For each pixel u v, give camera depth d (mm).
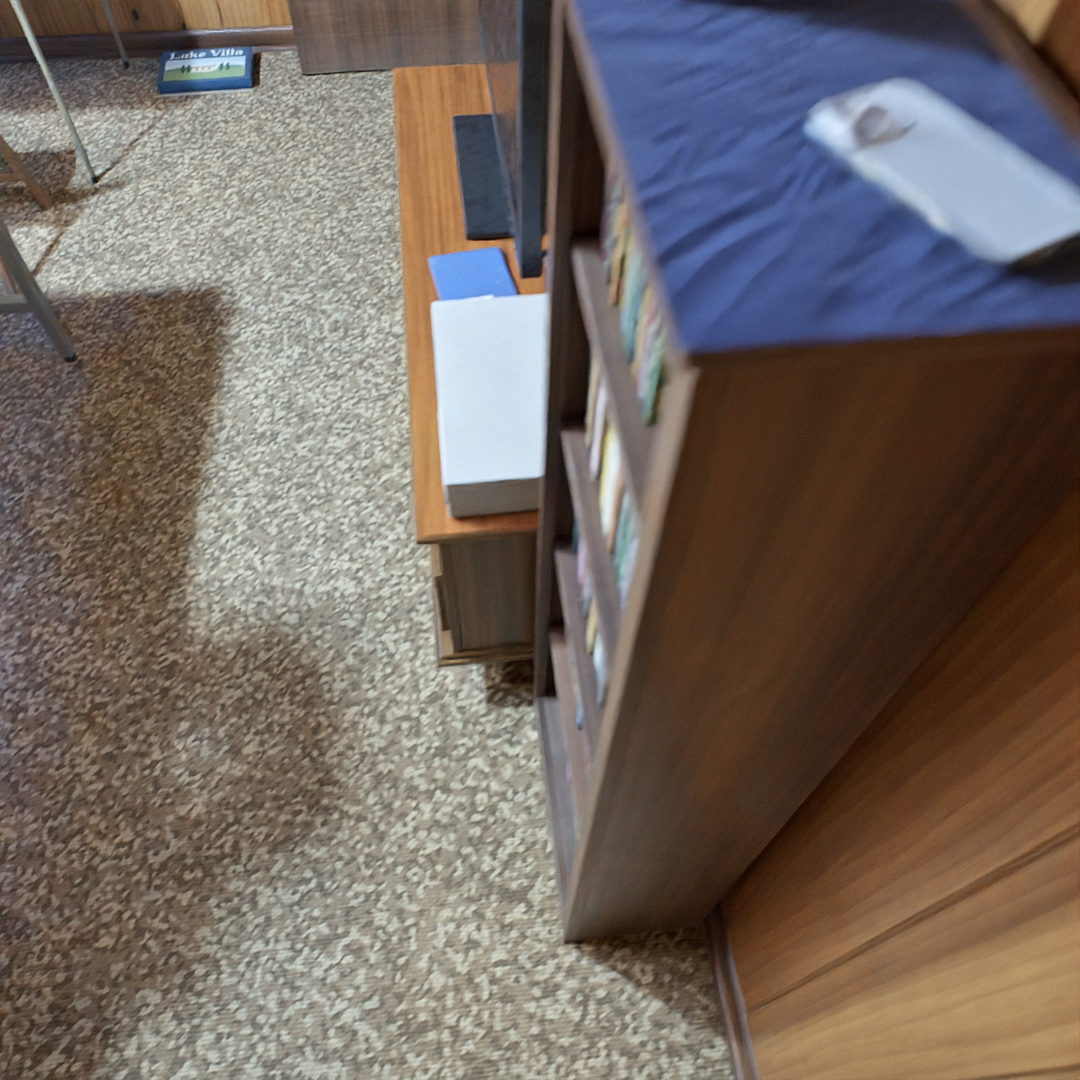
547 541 1352
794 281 412
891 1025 928
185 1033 1545
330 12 3177
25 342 2520
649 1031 1556
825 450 478
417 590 2066
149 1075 1509
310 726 1871
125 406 2384
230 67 3296
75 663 1948
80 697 1902
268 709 1892
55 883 1684
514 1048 1538
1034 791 650
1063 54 554
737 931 1501
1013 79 518
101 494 2214
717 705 761
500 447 1406
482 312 1587
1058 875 631
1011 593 656
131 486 2230
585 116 809
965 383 445
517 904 1673
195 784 1797
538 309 1593
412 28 3264
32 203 2888
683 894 1399
